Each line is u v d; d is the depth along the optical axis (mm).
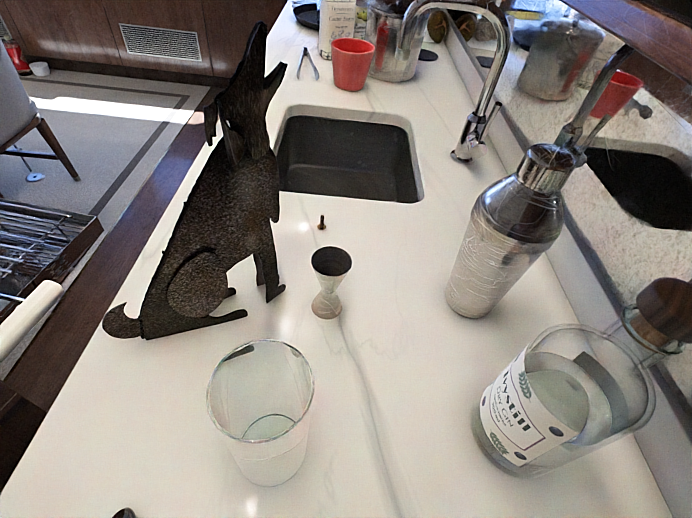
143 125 2411
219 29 2578
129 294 445
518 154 685
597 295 456
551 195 336
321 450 347
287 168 934
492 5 549
